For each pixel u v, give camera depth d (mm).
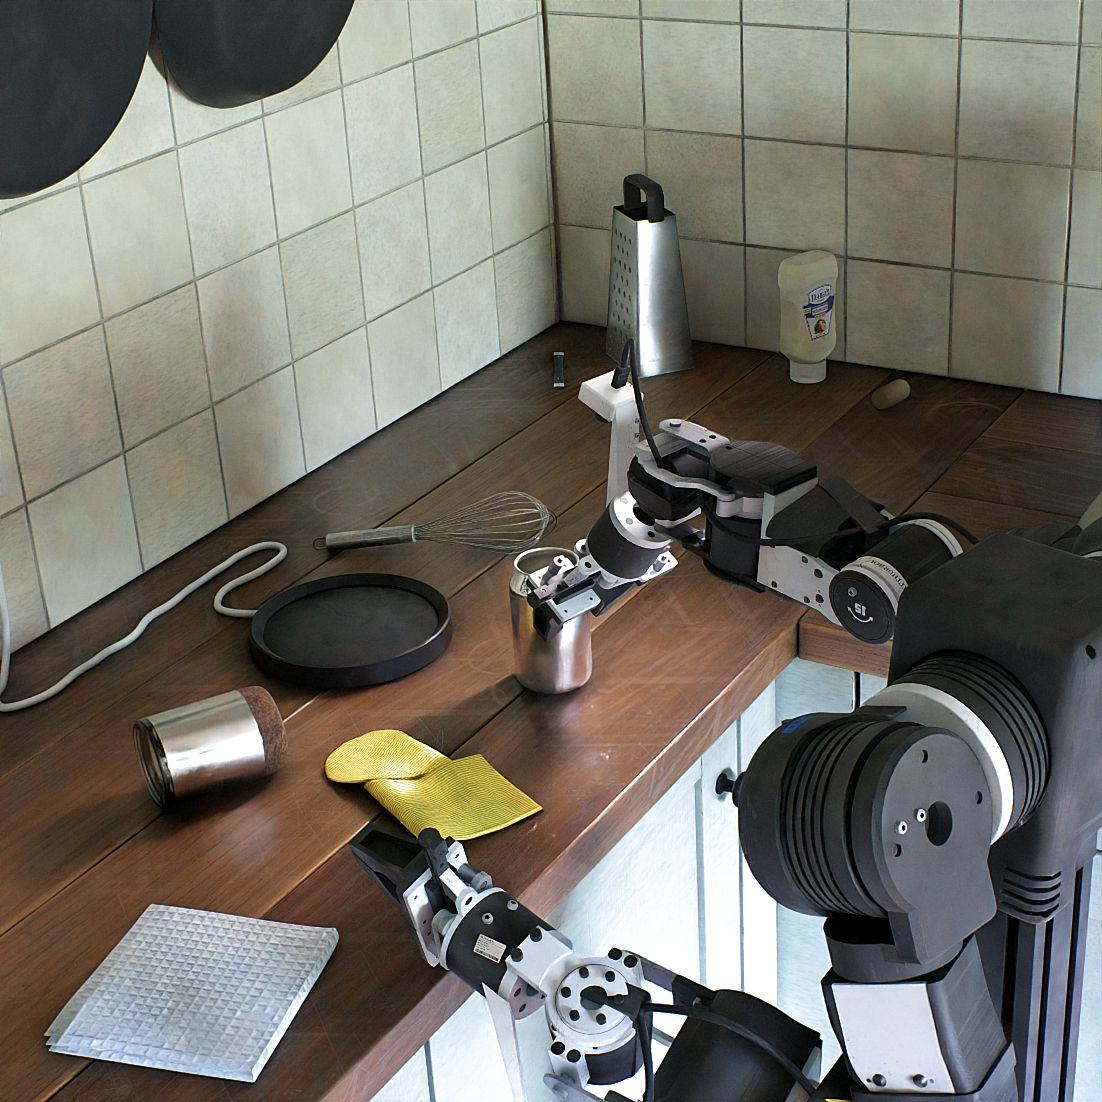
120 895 1432
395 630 1746
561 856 1448
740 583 1436
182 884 1441
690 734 1604
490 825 1479
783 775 974
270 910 1410
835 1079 1049
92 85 1640
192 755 1502
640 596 1814
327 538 1928
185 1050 1258
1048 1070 1175
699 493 1448
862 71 2162
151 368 1867
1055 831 1025
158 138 1816
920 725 983
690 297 2397
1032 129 2088
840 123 2201
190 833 1501
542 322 2472
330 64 2013
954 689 1006
